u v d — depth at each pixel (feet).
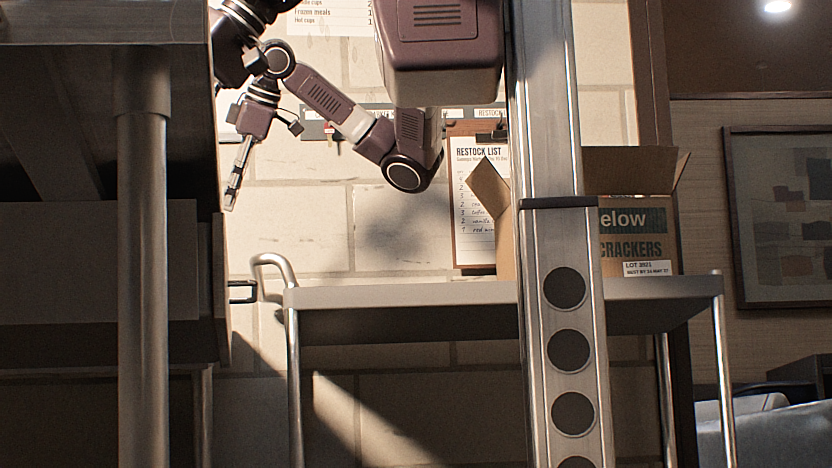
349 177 10.331
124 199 4.148
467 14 6.996
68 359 7.075
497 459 10.032
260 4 6.104
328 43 10.516
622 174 9.087
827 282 18.719
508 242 9.252
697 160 18.920
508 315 9.001
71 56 4.554
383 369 10.083
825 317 18.665
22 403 9.789
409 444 9.992
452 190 10.288
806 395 16.677
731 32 23.073
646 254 9.091
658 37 10.753
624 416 10.182
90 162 5.590
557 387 6.805
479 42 7.020
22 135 5.047
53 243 5.937
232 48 6.050
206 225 6.059
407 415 10.031
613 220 9.105
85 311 5.894
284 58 8.759
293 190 10.267
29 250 5.921
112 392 9.864
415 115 8.560
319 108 8.872
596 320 6.865
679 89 25.874
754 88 26.010
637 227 9.119
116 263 5.946
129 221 4.127
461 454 10.014
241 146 8.839
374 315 8.775
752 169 18.927
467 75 7.174
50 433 9.768
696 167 18.899
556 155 7.073
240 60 6.105
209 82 4.450
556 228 6.955
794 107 19.205
